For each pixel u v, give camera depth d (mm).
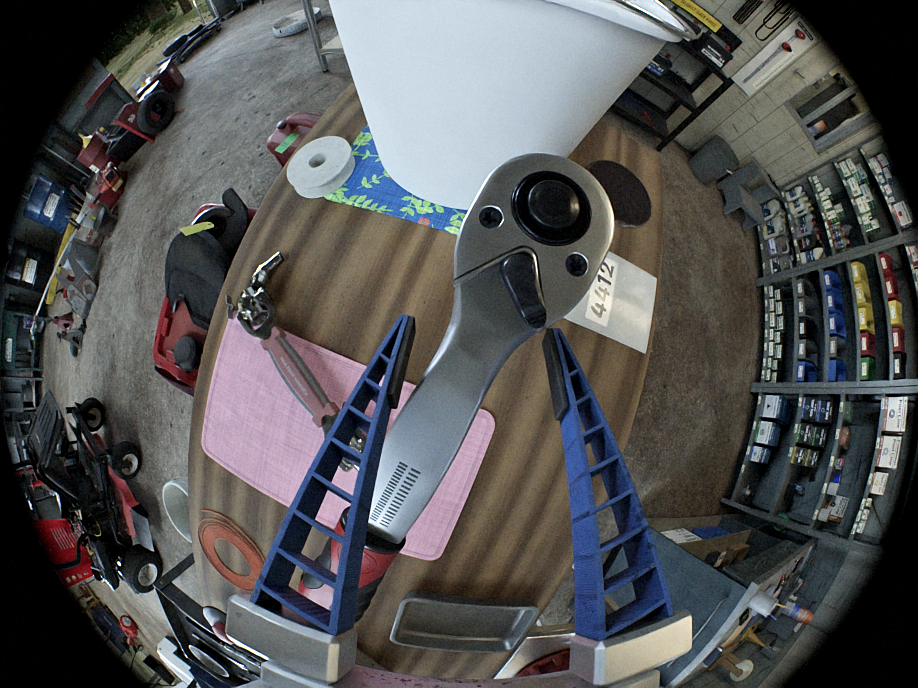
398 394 78
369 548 84
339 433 63
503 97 143
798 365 989
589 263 73
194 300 656
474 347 81
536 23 78
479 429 310
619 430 334
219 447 268
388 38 101
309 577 93
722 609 381
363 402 75
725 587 439
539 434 322
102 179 635
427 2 70
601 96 144
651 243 366
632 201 358
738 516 1207
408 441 84
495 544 304
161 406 951
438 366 81
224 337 282
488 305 80
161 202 1016
